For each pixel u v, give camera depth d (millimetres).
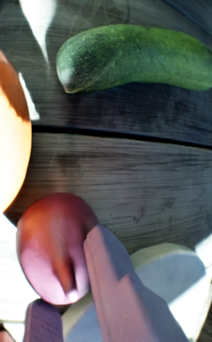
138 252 161
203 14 195
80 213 100
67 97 136
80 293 93
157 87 165
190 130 184
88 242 82
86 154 144
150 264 145
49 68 130
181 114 178
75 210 100
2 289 124
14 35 117
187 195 188
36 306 88
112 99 150
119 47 105
